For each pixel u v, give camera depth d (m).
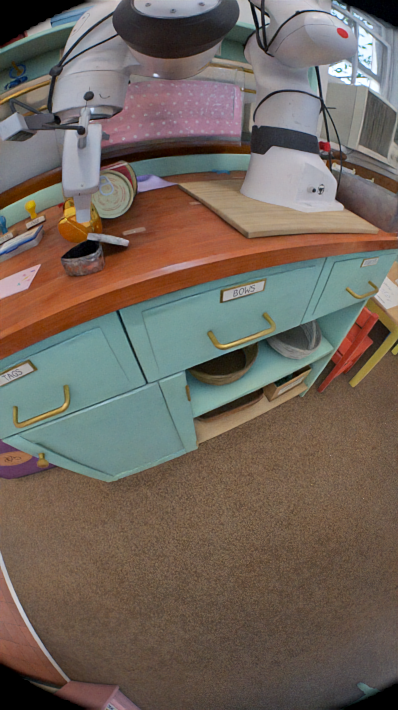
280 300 0.361
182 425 0.597
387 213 0.330
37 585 0.464
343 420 1.044
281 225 0.274
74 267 0.206
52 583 0.499
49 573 0.529
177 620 0.491
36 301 0.194
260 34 0.094
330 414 1.066
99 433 0.447
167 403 0.463
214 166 0.555
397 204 0.297
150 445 0.636
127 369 0.324
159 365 0.349
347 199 0.400
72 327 0.217
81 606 0.460
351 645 0.296
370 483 0.839
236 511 0.808
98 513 0.761
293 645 0.376
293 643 0.385
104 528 0.724
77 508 0.758
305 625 0.446
